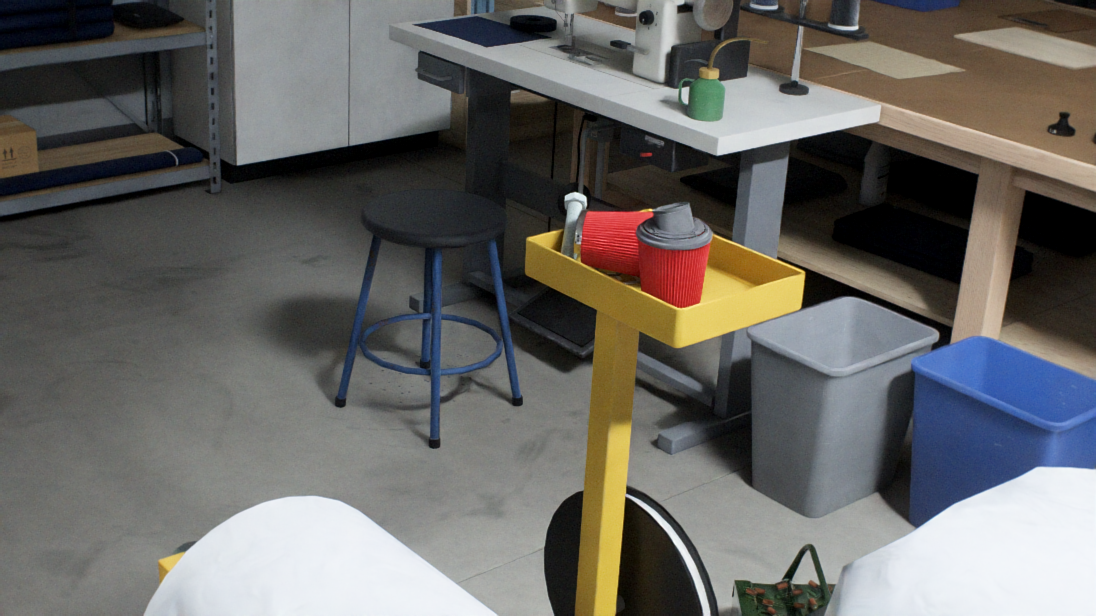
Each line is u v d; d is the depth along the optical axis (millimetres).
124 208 4881
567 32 3993
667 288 1753
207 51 4869
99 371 3766
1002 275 3481
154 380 3736
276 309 4185
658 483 3390
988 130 3310
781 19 3488
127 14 4840
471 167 4180
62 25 4583
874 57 3911
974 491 3107
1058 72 3877
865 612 1323
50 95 5057
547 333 3895
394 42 5335
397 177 5322
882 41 4103
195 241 4639
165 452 3402
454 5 5518
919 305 3740
